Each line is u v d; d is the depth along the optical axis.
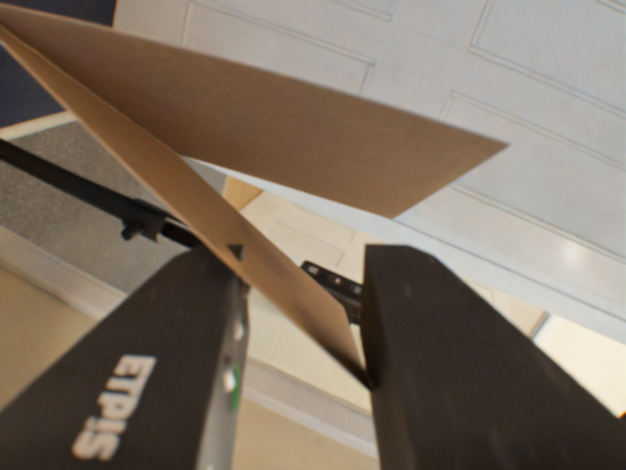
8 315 0.623
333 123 0.118
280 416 0.630
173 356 0.077
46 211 1.467
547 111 1.134
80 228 1.686
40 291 0.682
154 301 0.091
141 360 0.076
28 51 0.122
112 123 0.140
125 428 0.064
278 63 1.304
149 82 0.131
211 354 0.078
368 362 0.104
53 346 0.607
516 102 1.149
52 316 0.650
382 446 0.084
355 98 0.095
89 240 1.773
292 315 0.098
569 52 1.079
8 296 0.652
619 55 1.044
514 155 1.211
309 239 3.377
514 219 1.259
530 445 0.061
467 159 0.111
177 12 1.318
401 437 0.067
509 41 1.113
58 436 0.062
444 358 0.077
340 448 0.612
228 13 1.280
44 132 1.318
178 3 1.307
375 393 0.093
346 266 3.190
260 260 0.140
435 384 0.072
